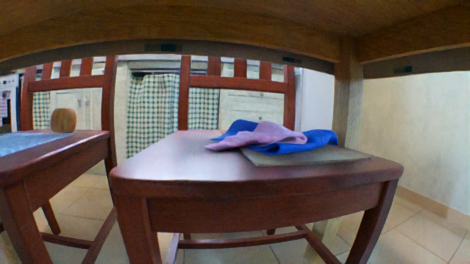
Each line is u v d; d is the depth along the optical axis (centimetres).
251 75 119.5
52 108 95.3
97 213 70.3
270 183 16.1
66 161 24.6
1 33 18.7
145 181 14.6
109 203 81.3
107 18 26.1
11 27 18.9
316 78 120.4
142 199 15.9
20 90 85.4
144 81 109.6
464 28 9.2
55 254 38.9
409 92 83.1
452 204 49.5
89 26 25.6
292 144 24.0
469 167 42.3
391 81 97.1
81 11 24.2
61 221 56.8
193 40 34.3
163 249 56.2
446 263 27.6
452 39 11.9
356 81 34.7
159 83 111.8
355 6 21.9
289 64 38.8
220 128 123.4
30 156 16.0
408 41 20.2
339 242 58.6
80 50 29.4
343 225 69.7
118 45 31.3
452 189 51.3
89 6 23.4
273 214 18.9
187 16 29.2
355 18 25.6
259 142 27.7
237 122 40.9
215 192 15.4
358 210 21.1
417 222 57.8
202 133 46.2
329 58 35.8
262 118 122.8
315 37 34.4
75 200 76.5
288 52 38.2
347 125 36.0
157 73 121.8
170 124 116.0
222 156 24.0
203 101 120.4
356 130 36.8
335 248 55.5
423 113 73.8
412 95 81.0
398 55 23.5
